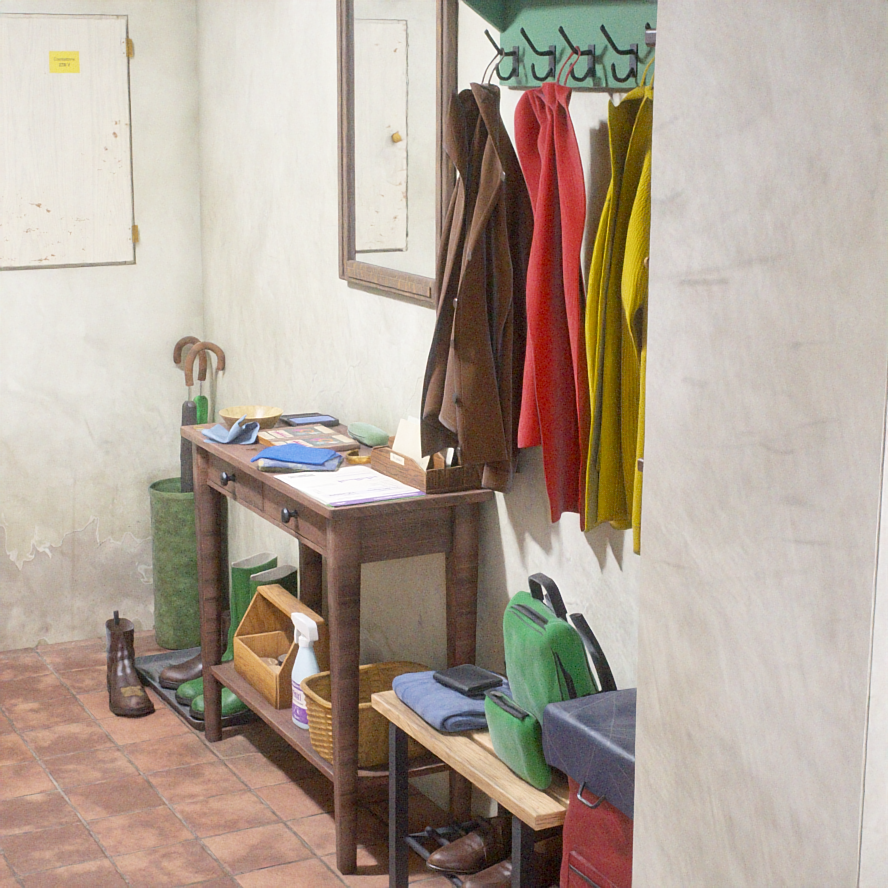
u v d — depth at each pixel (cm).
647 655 229.8
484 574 367.0
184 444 496.7
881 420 184.8
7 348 486.6
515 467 344.9
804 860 203.9
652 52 291.0
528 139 314.6
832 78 186.8
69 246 488.1
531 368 316.3
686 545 219.5
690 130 210.5
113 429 505.5
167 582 499.9
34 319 488.5
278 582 447.8
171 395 511.7
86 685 474.9
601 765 262.3
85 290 493.7
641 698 232.1
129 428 507.7
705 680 218.7
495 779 307.6
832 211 188.8
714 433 211.7
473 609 365.2
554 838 331.9
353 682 355.4
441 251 337.5
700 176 209.4
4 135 474.0
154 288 502.9
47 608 506.4
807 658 199.9
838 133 186.8
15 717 451.2
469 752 319.8
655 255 219.6
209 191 496.5
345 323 419.5
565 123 304.3
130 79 488.2
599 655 301.3
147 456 511.9
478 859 331.7
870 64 181.1
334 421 422.5
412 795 404.6
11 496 495.1
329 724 366.3
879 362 184.3
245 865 367.7
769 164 197.6
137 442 509.6
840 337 189.5
